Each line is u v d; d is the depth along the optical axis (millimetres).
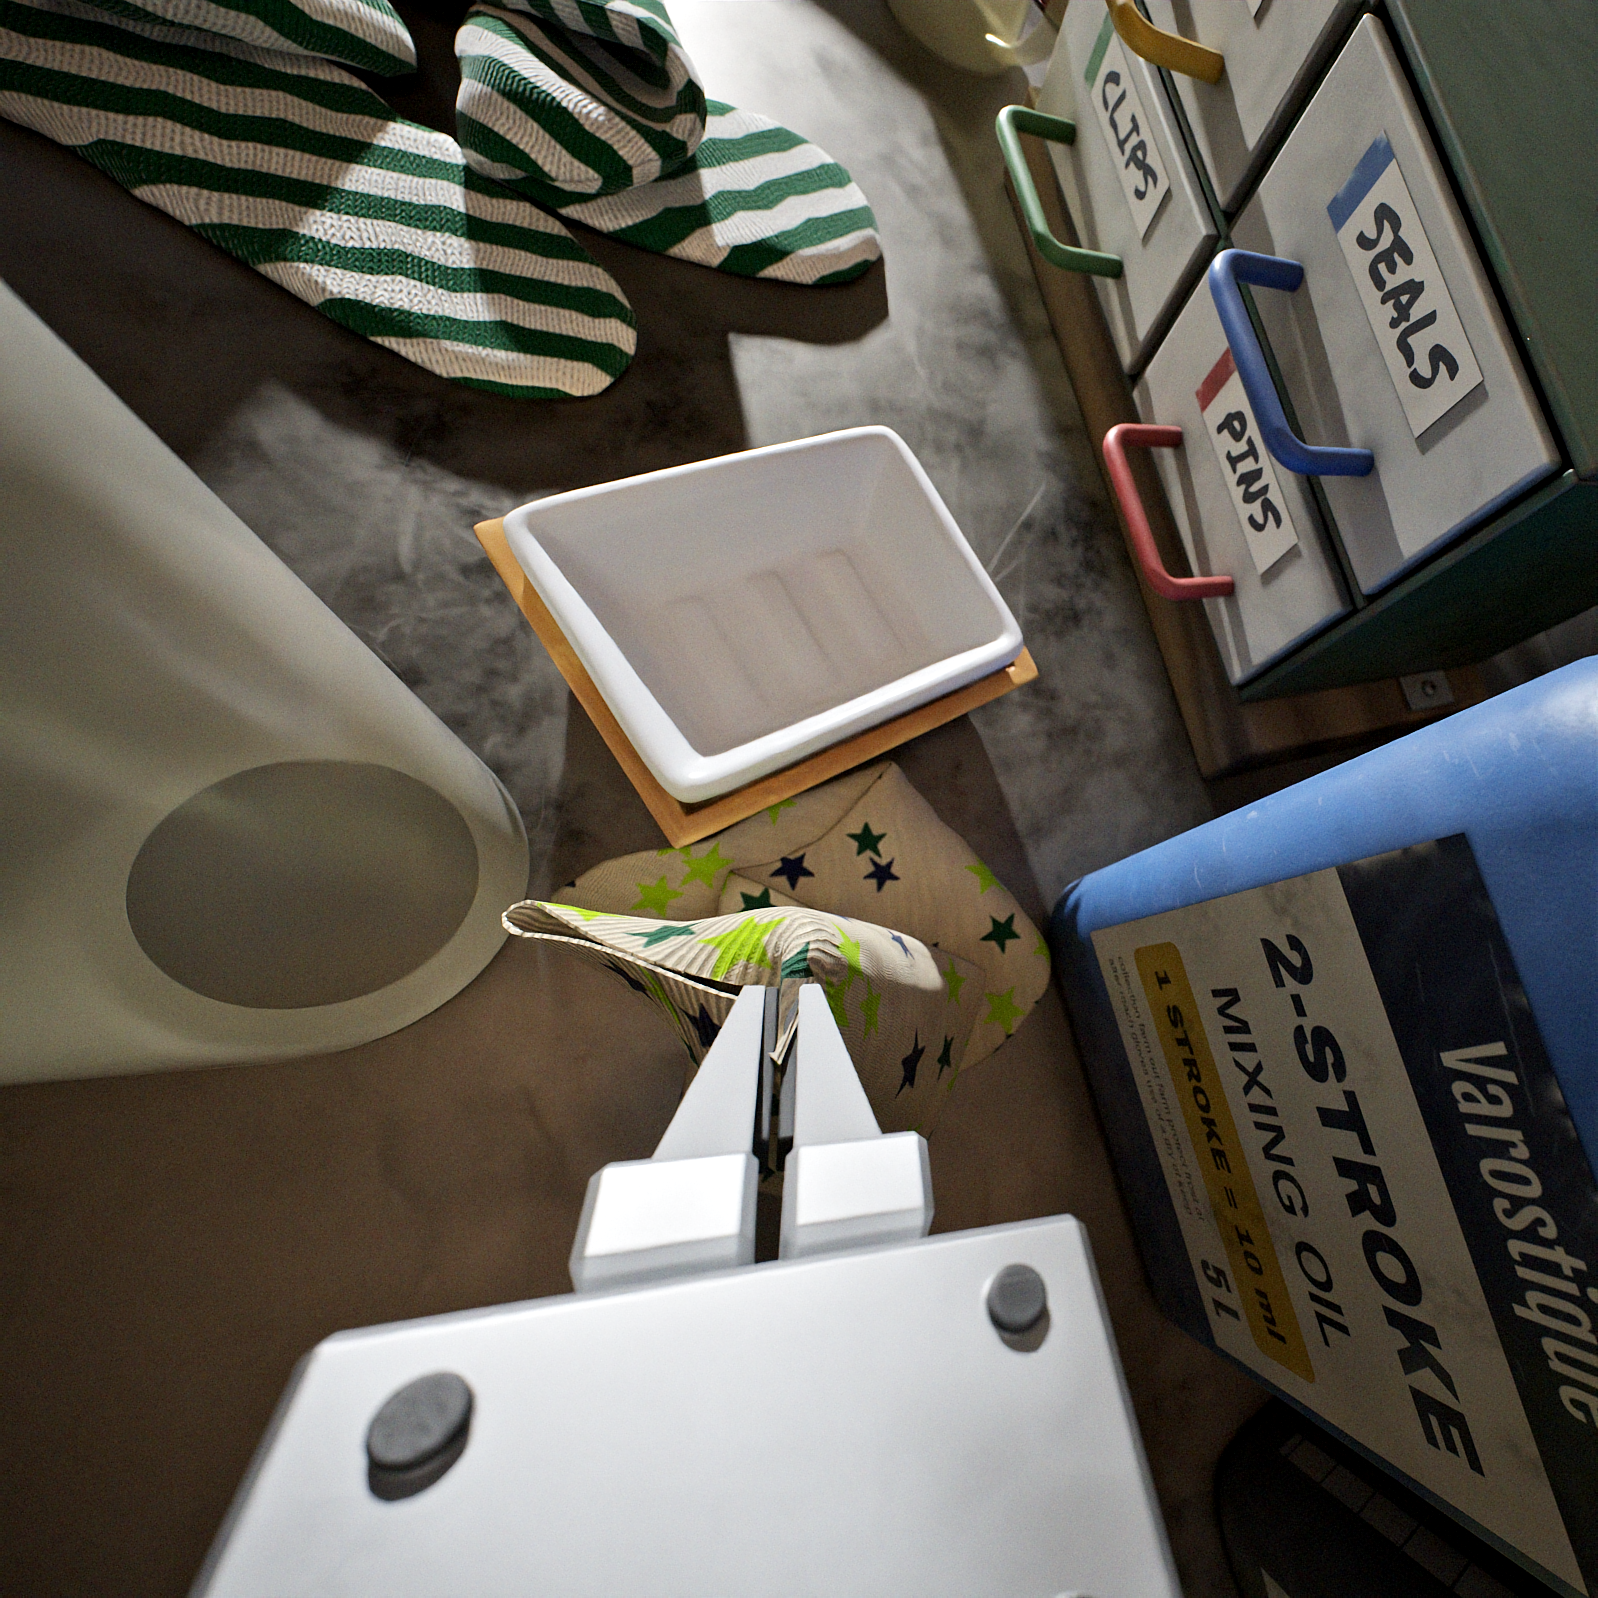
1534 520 179
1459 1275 128
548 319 234
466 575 215
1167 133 241
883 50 333
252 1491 50
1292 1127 160
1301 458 189
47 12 196
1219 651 280
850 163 310
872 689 229
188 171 202
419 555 211
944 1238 76
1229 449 247
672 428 252
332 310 210
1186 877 179
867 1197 85
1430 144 176
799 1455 59
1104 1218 252
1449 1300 131
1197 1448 248
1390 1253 142
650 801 190
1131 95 250
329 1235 172
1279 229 212
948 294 317
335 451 209
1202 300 243
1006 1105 247
